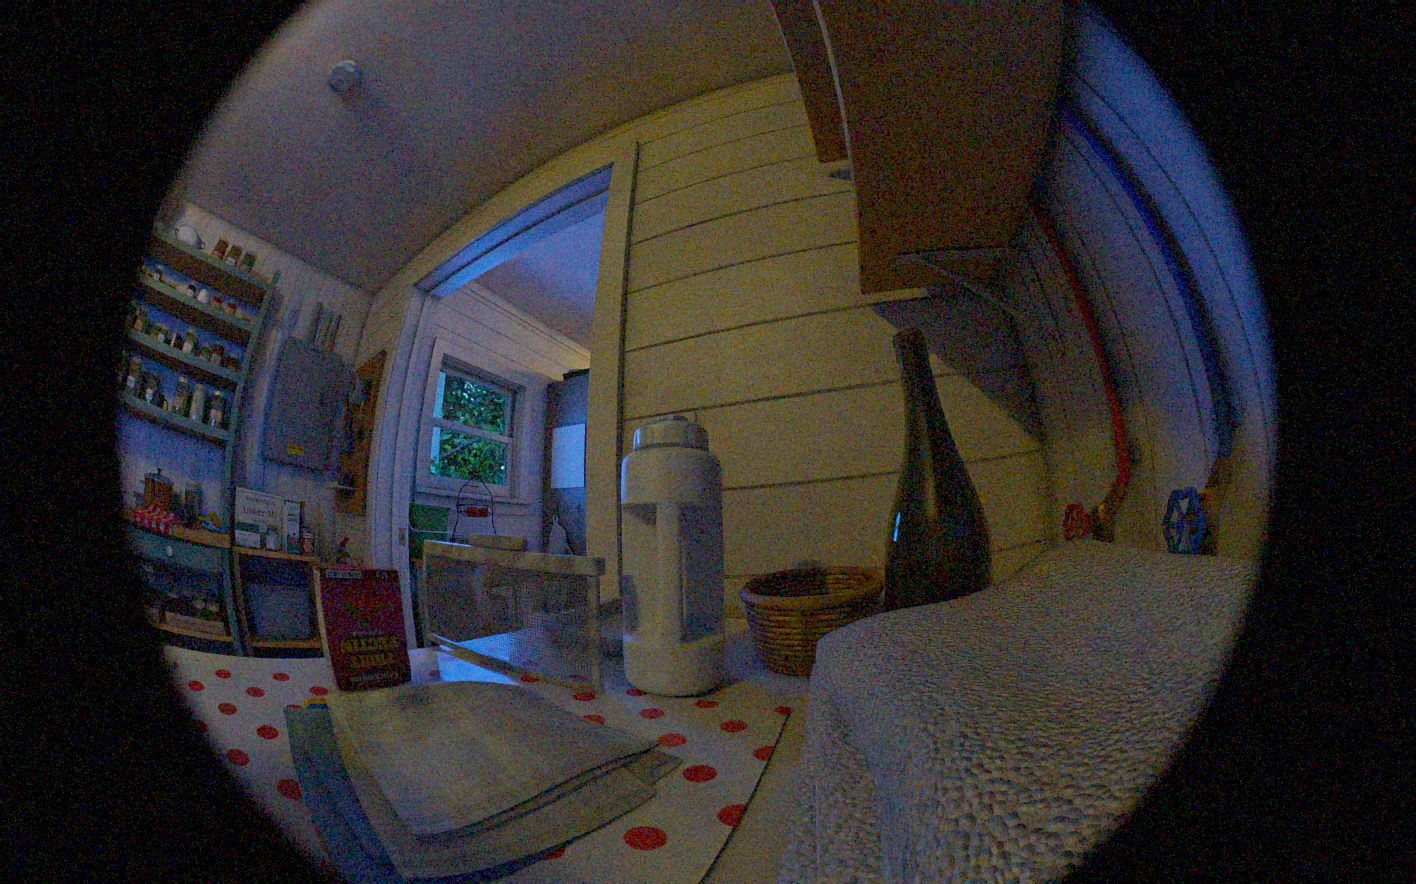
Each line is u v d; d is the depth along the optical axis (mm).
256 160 413
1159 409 158
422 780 81
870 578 374
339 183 829
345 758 67
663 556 288
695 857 83
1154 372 161
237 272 627
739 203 733
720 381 663
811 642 287
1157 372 156
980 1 81
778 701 246
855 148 290
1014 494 441
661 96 895
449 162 982
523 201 1055
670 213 799
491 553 321
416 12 332
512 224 1107
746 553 585
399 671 201
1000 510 447
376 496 1106
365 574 202
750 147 763
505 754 125
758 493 599
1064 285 300
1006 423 466
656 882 66
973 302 517
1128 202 128
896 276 503
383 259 1382
